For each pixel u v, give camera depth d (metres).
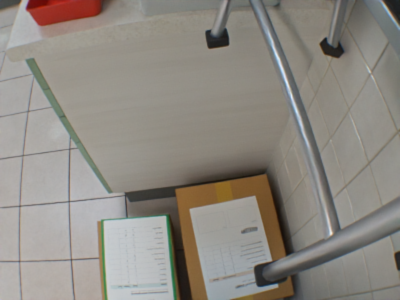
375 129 0.494
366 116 0.517
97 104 0.739
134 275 1.002
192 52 0.641
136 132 0.871
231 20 0.579
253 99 0.816
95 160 0.974
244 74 0.724
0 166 1.404
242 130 0.945
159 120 0.838
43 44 0.549
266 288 0.919
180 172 1.138
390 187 0.463
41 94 1.590
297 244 0.957
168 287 0.985
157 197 1.326
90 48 0.584
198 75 0.706
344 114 0.597
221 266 0.952
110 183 1.138
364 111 0.522
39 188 1.358
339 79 0.595
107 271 1.005
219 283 0.929
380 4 0.243
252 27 0.600
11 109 1.551
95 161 0.979
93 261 1.221
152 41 0.598
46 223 1.287
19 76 1.652
